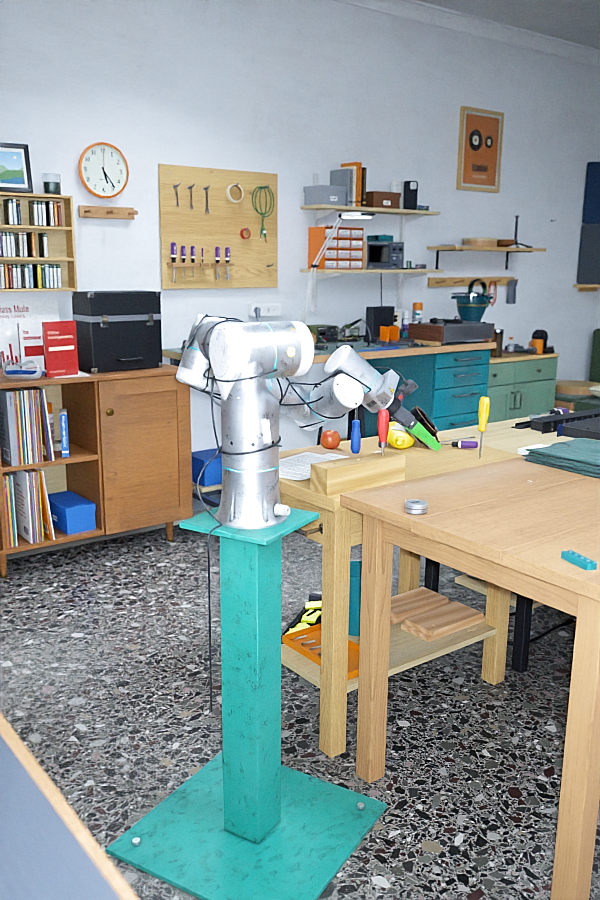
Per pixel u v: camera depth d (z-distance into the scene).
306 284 4.698
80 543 3.983
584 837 1.643
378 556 2.026
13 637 2.990
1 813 0.896
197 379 2.051
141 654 2.870
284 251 4.565
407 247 5.111
